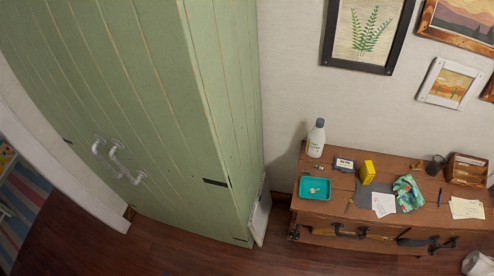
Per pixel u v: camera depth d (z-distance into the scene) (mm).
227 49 569
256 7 749
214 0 440
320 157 1157
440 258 1378
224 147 677
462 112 814
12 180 1993
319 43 804
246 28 688
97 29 391
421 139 1007
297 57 875
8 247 1388
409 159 1112
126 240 1631
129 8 344
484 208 851
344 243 1399
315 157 1152
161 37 382
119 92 537
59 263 1414
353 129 1087
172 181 897
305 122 1137
